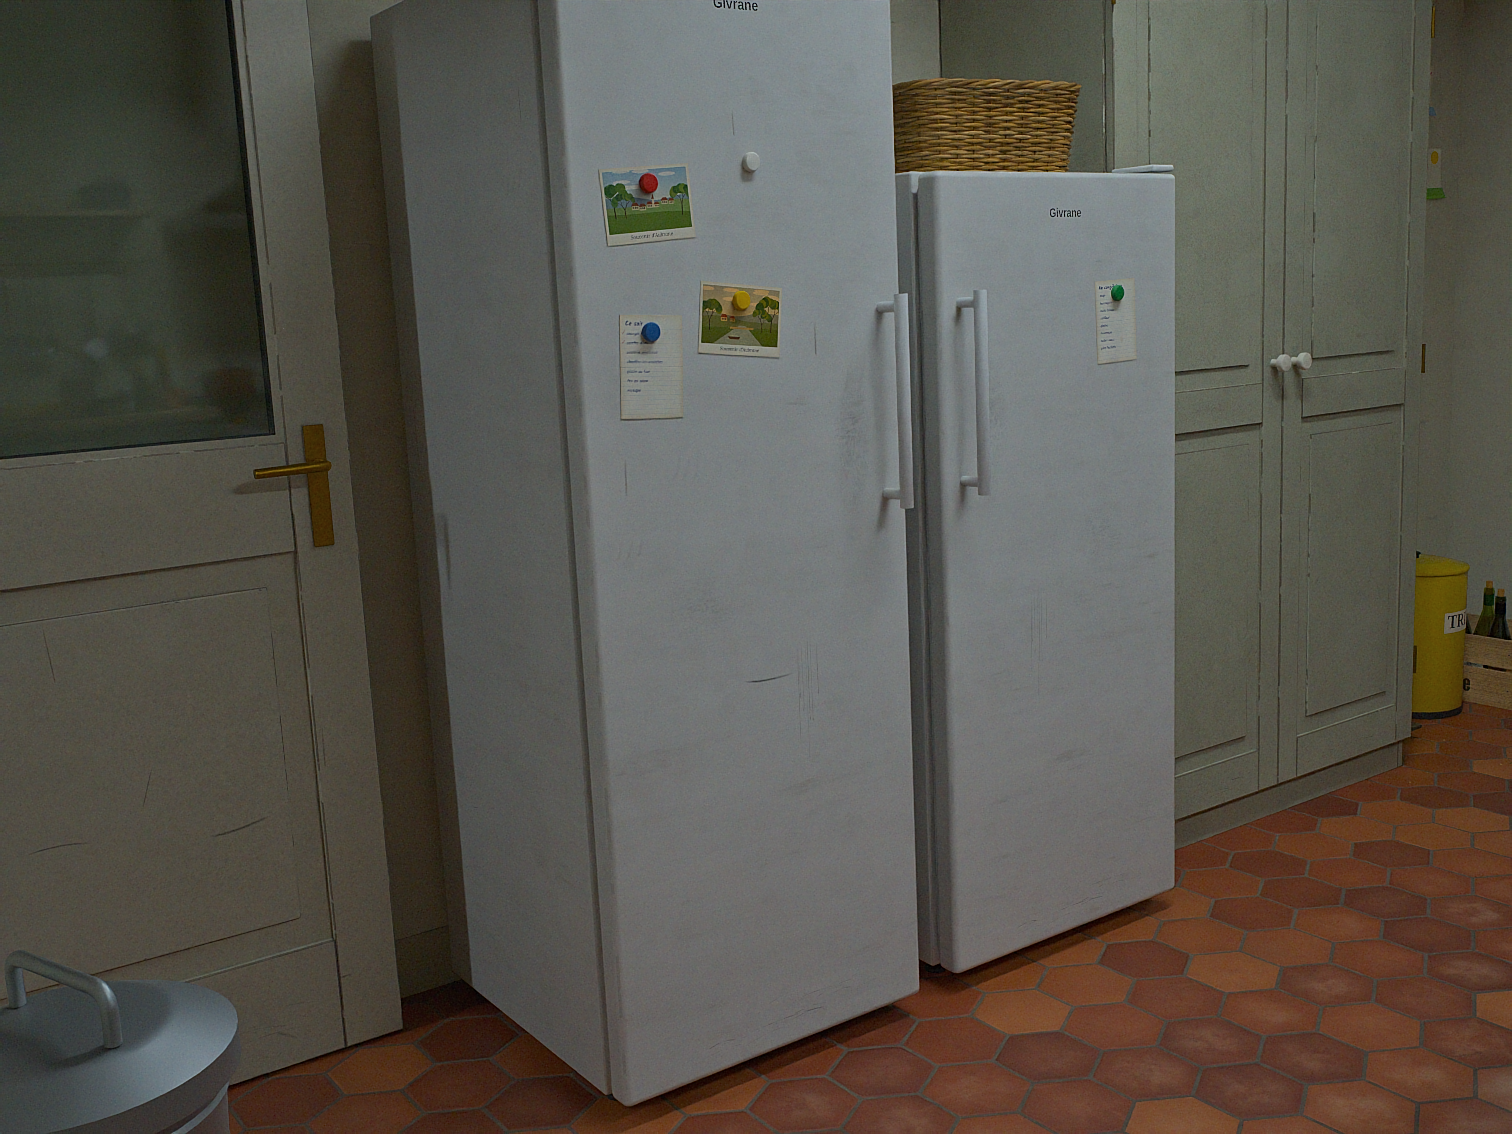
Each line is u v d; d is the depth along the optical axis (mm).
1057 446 2698
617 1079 2314
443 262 2424
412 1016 2734
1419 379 3660
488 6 2178
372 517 2683
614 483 2167
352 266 2611
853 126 2342
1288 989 2682
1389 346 3577
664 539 2227
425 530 2638
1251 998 2655
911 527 2635
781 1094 2408
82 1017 886
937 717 2648
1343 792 3680
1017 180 2568
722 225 2223
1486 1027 2516
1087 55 2978
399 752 2764
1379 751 3787
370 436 2664
